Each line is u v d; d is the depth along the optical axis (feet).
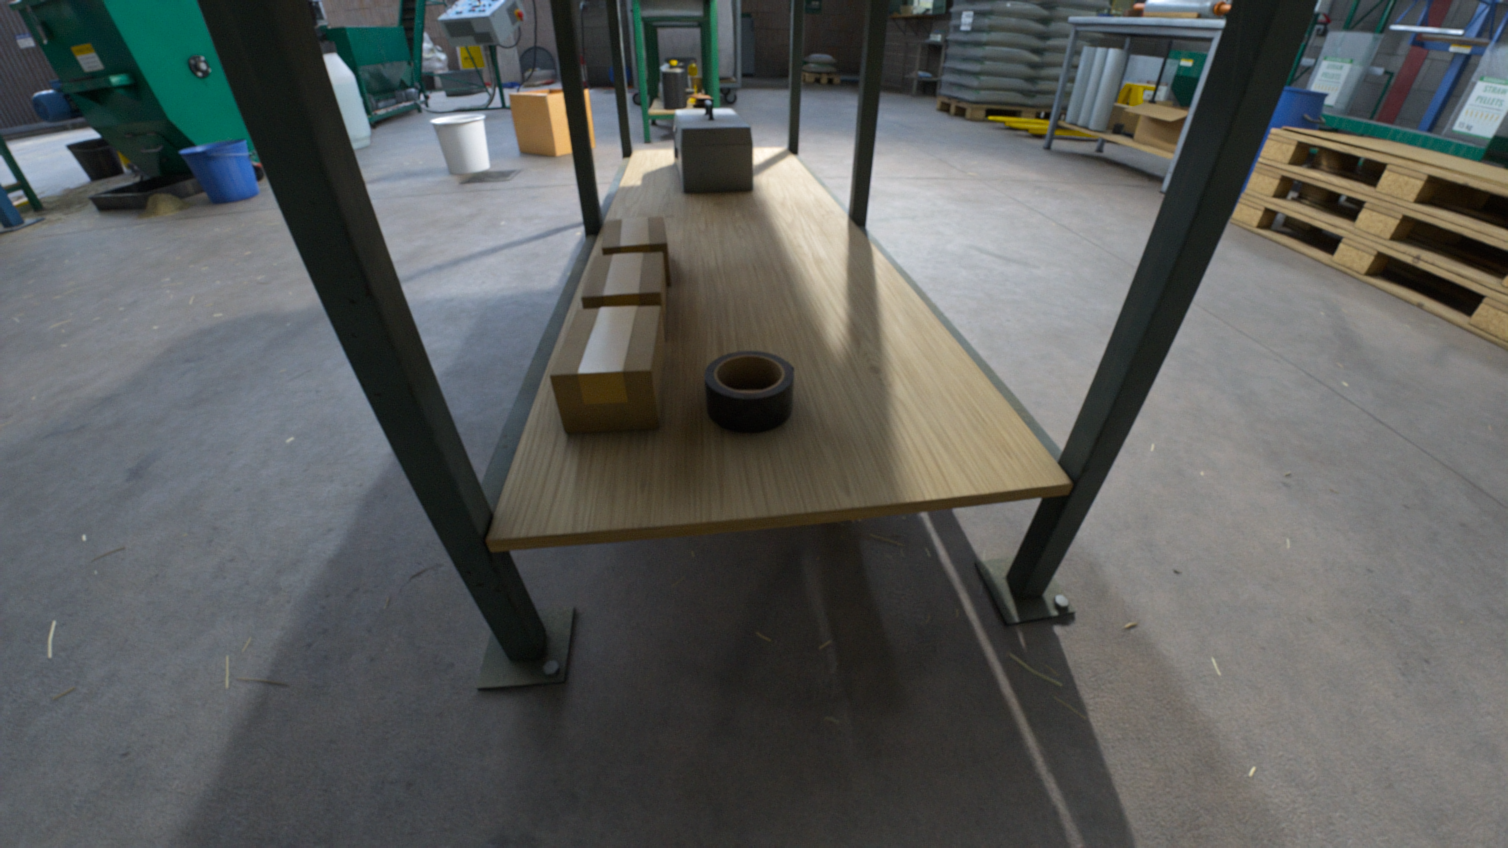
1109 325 4.439
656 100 12.412
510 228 6.219
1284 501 2.732
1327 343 4.361
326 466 2.807
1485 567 2.320
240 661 1.872
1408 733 1.702
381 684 1.856
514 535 1.576
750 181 4.830
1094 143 13.382
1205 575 2.338
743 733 1.795
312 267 1.020
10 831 1.297
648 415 1.964
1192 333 4.386
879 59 3.564
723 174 4.745
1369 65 13.510
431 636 2.032
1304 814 1.522
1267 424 3.323
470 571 1.624
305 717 1.730
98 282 5.109
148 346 3.902
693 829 1.549
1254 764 1.664
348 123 10.986
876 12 3.385
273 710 1.736
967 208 7.262
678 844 1.514
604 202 4.744
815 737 1.789
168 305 4.560
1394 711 1.774
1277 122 6.977
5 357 3.755
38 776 1.440
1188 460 3.011
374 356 1.159
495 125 13.618
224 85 8.286
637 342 2.007
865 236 3.878
